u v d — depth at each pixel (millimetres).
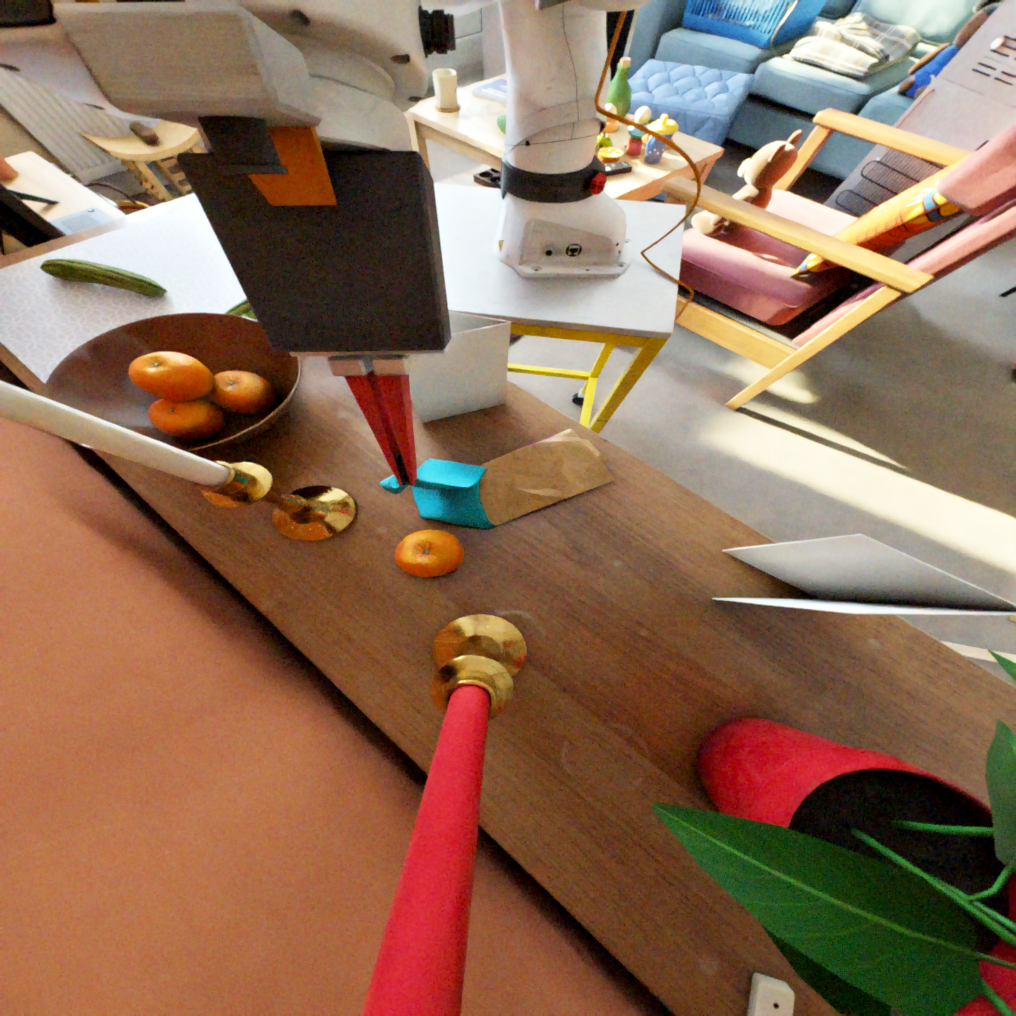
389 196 131
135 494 429
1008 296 1626
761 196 977
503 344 329
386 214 136
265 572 364
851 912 135
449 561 329
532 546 377
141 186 1853
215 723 229
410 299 159
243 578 362
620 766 305
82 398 374
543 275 577
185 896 148
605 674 331
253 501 264
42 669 188
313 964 157
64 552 271
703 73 1616
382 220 138
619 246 554
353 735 310
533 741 311
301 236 141
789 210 1167
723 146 2077
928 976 124
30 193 1072
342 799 244
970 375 1451
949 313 1582
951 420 1368
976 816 216
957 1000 120
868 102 1518
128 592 279
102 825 150
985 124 971
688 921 269
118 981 119
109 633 235
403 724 315
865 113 1537
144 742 190
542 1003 212
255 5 90
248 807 197
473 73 2388
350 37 102
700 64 1714
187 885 152
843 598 330
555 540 379
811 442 1327
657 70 1612
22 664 184
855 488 1257
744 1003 253
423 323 167
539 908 278
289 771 235
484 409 442
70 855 137
